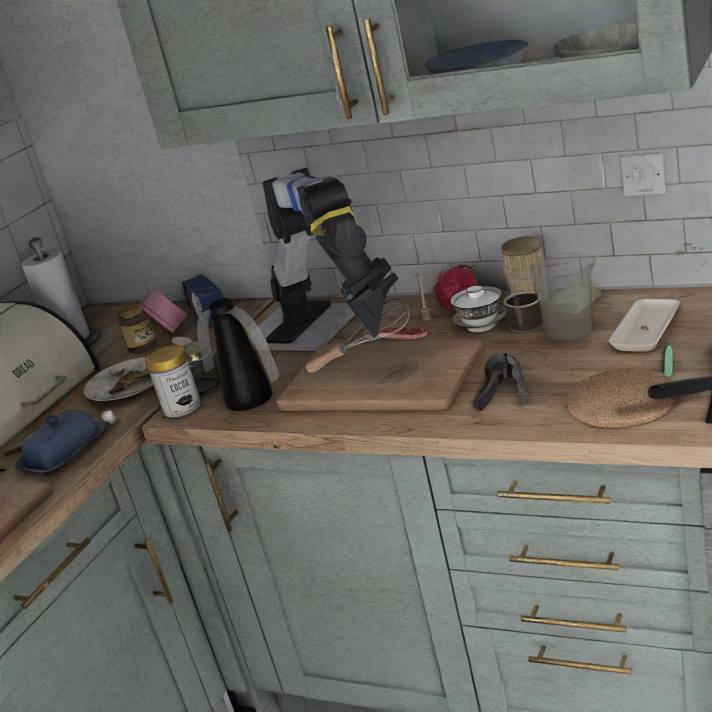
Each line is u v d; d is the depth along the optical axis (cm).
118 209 270.5
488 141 219.8
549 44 202.3
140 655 223.9
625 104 204.4
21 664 191.6
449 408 193.8
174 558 233.4
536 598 200.8
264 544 224.5
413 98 187.0
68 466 206.6
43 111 264.7
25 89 263.5
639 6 163.7
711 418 170.4
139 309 247.8
